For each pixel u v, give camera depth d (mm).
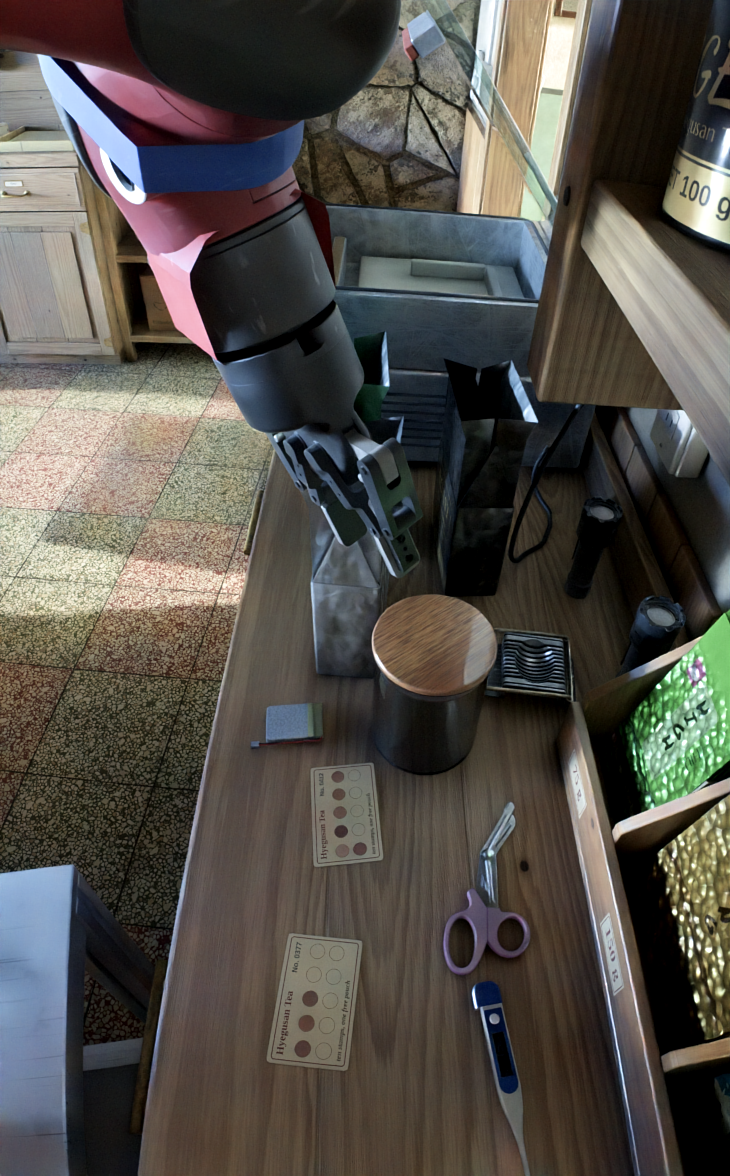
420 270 949
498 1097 407
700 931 424
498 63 1886
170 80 175
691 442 632
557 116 2302
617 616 736
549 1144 388
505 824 545
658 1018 440
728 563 607
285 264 320
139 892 1297
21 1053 450
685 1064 362
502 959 473
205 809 535
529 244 949
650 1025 394
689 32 258
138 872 1326
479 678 501
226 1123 381
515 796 570
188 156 248
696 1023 405
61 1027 469
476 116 2263
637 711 553
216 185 266
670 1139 347
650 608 589
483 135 2088
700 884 435
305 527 795
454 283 948
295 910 485
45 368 2728
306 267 330
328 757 580
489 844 531
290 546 769
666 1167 336
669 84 272
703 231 234
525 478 909
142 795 1449
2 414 2460
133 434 2432
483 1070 419
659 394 380
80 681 1646
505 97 1948
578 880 521
